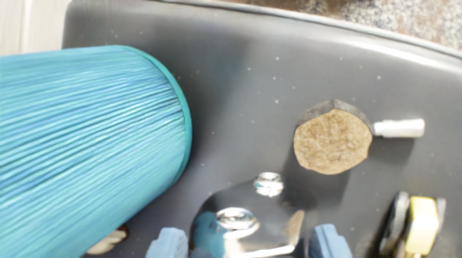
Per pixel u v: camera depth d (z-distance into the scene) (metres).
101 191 0.166
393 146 0.244
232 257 0.173
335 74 0.247
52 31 0.518
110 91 0.192
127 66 0.222
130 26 0.285
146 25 0.282
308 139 0.235
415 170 0.243
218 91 0.275
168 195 0.307
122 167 0.182
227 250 0.178
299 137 0.236
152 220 0.318
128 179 0.191
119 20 0.289
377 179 0.252
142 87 0.224
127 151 0.187
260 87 0.265
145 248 0.328
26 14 0.458
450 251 0.243
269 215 0.209
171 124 0.236
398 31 0.686
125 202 0.194
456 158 0.231
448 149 0.232
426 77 0.228
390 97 0.239
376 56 0.238
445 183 0.237
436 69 0.225
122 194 0.188
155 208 0.314
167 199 0.308
